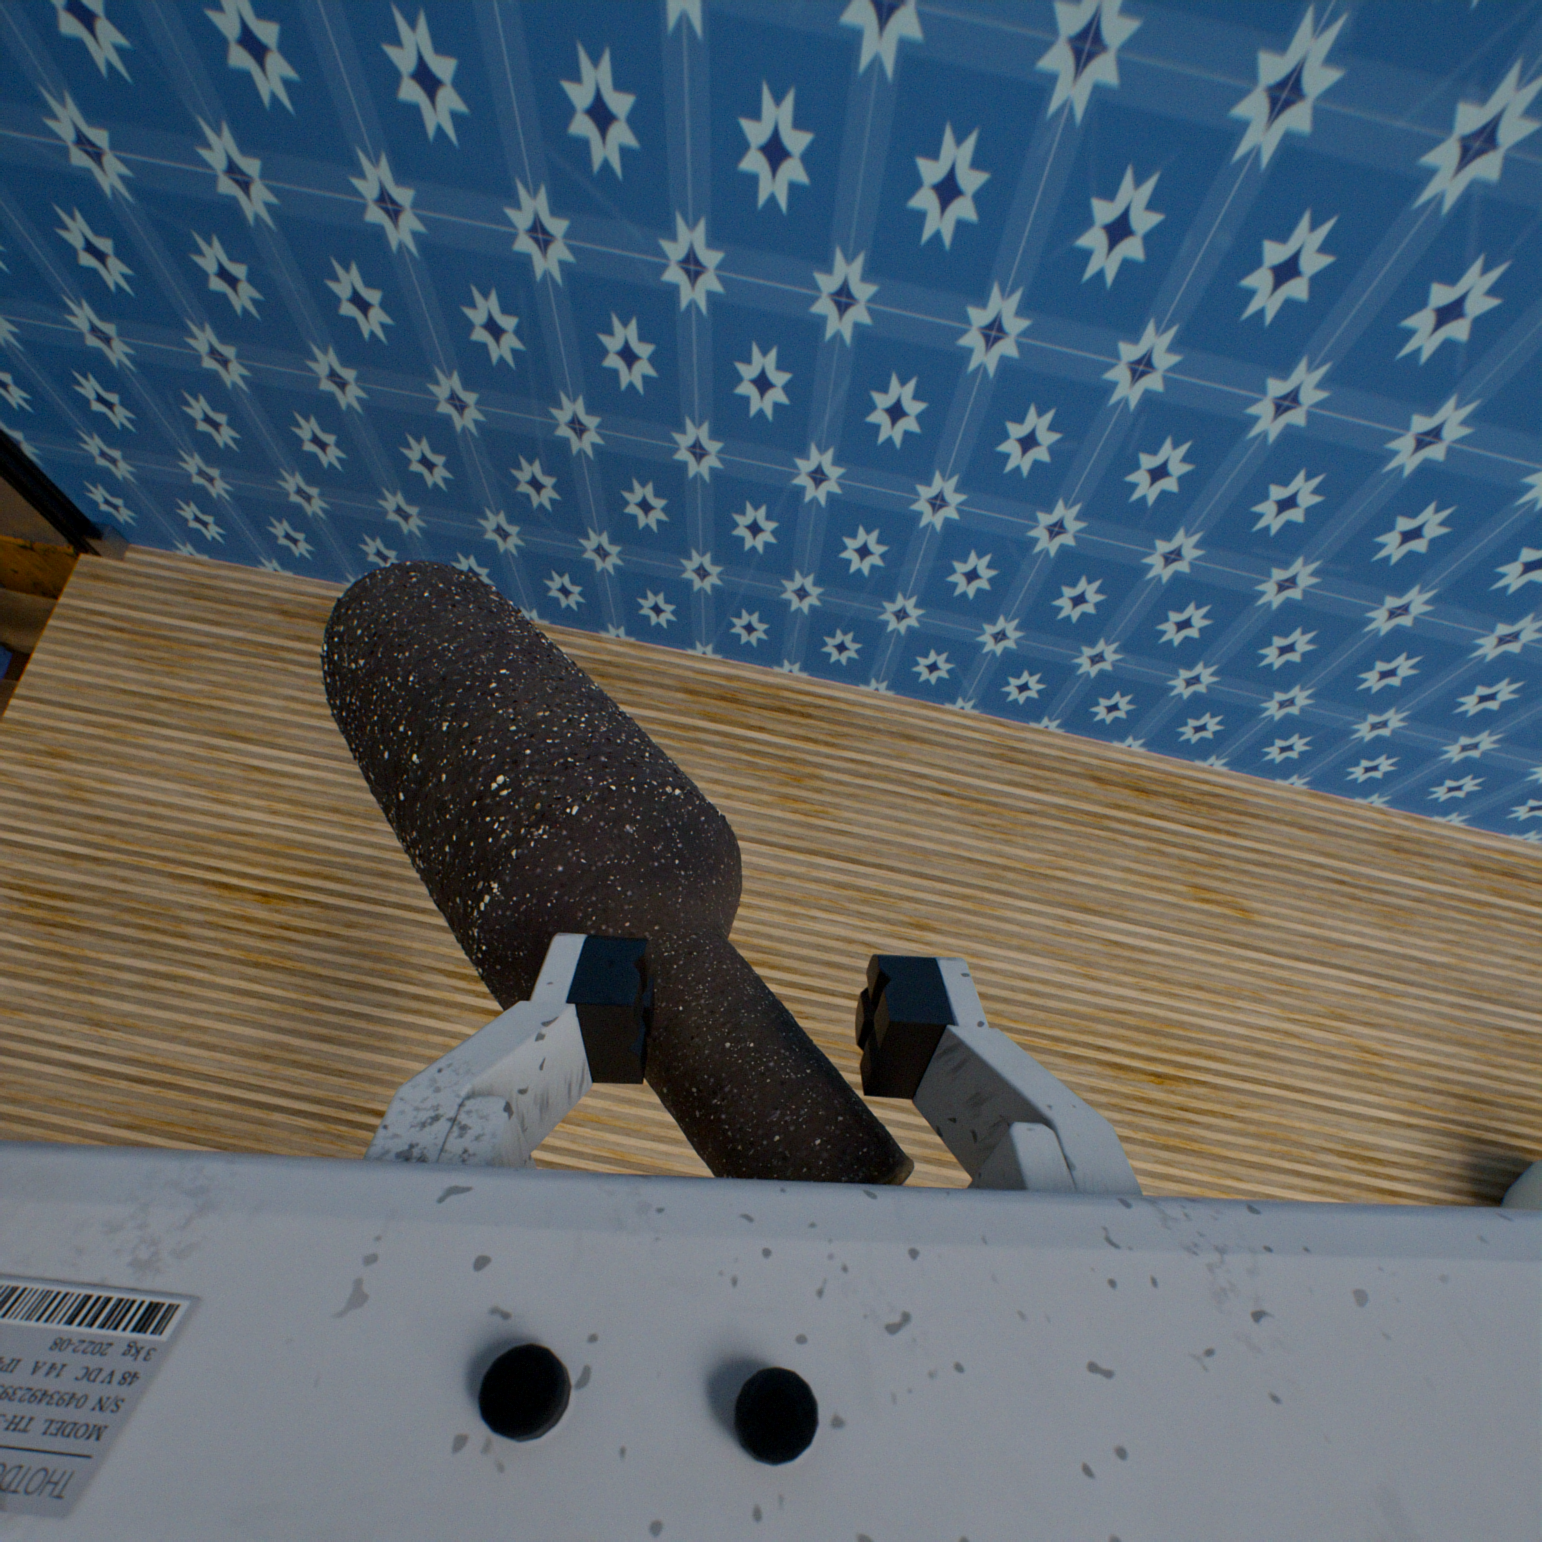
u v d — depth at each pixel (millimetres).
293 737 480
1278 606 380
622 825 109
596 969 85
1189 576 374
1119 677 454
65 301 340
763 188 255
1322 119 213
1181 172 230
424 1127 64
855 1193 55
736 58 225
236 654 490
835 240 266
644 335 312
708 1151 101
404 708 131
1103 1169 67
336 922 456
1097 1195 58
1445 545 330
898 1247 51
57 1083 425
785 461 357
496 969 119
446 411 363
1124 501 343
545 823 105
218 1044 436
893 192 250
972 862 491
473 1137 64
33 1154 52
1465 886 513
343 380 356
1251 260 248
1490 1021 492
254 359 353
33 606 972
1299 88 208
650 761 119
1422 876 512
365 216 286
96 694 478
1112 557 373
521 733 116
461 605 148
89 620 489
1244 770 515
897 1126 451
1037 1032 469
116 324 347
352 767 478
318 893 459
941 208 251
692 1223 51
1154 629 412
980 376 302
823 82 227
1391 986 493
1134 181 235
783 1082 96
